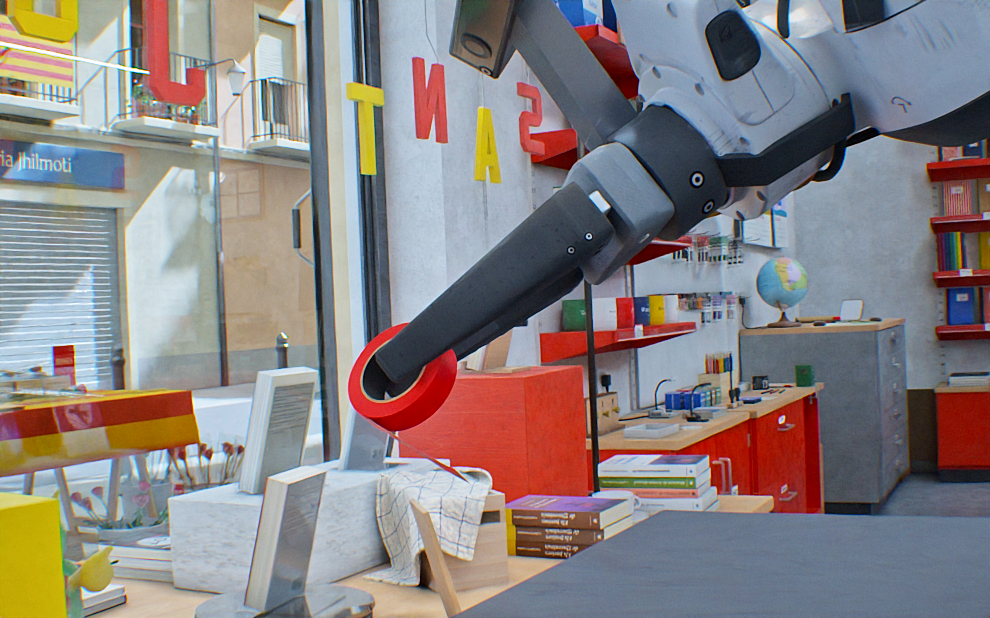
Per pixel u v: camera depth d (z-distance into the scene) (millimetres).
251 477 1966
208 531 1924
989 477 5917
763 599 1075
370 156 1944
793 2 533
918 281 6423
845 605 1032
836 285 6637
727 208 562
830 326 5282
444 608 1777
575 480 2631
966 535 1282
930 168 6151
